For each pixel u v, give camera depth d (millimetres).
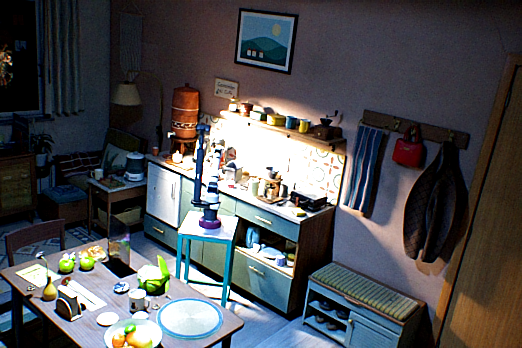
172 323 2326
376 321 3251
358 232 3647
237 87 4145
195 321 2361
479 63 2883
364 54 3348
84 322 2268
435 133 3111
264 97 3991
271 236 4076
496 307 3087
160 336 2139
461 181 3080
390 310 3192
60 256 2803
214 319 2394
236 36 4064
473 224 3084
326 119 3449
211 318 2397
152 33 4751
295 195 3617
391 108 3293
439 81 3053
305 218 3426
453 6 2918
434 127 3108
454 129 3048
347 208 3670
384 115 3314
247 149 4208
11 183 4471
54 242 4445
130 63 5034
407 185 3322
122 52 5121
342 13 3398
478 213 3051
